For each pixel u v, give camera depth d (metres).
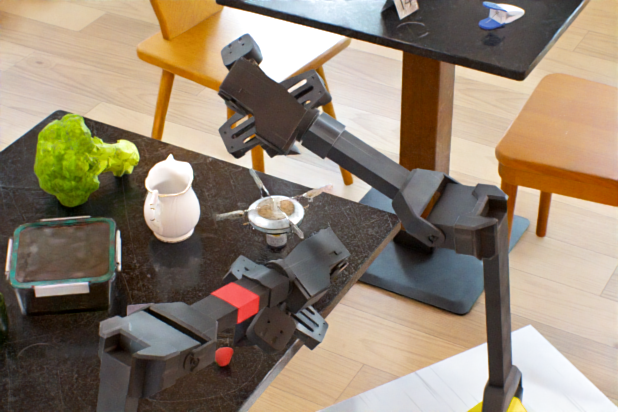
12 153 2.216
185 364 1.370
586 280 3.108
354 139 1.565
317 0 2.678
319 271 1.564
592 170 2.678
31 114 3.777
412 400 1.892
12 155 2.211
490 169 3.506
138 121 3.734
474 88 3.862
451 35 2.544
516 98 3.812
